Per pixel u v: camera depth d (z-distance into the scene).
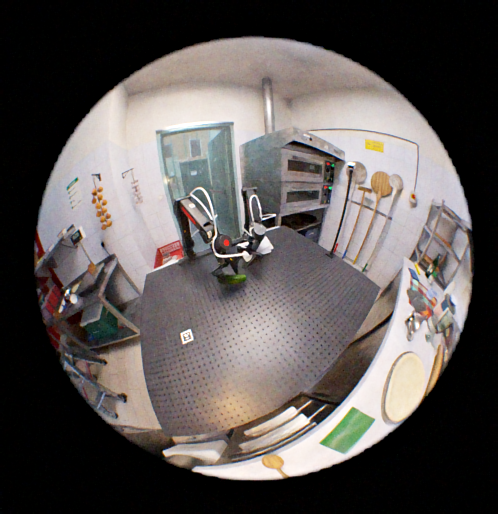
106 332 0.635
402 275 0.483
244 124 1.256
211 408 0.218
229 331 0.471
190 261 0.846
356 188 1.285
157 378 0.266
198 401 0.233
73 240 0.333
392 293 0.601
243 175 1.678
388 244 1.130
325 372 0.651
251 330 0.474
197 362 0.358
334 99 0.628
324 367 0.320
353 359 0.492
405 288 0.393
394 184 0.726
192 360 0.362
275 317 0.515
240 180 1.795
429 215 0.420
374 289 0.551
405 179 0.587
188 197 0.546
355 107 0.510
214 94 0.740
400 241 0.946
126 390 0.379
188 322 0.496
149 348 0.362
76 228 0.394
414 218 0.667
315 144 0.878
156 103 0.459
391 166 0.677
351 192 1.331
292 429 0.179
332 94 0.571
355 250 1.670
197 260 0.859
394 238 1.022
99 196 0.434
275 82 0.657
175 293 0.627
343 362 0.585
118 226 0.769
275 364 0.358
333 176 1.476
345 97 0.477
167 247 1.708
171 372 0.304
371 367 0.209
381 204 1.049
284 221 1.999
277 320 0.507
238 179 1.769
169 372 0.302
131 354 0.767
